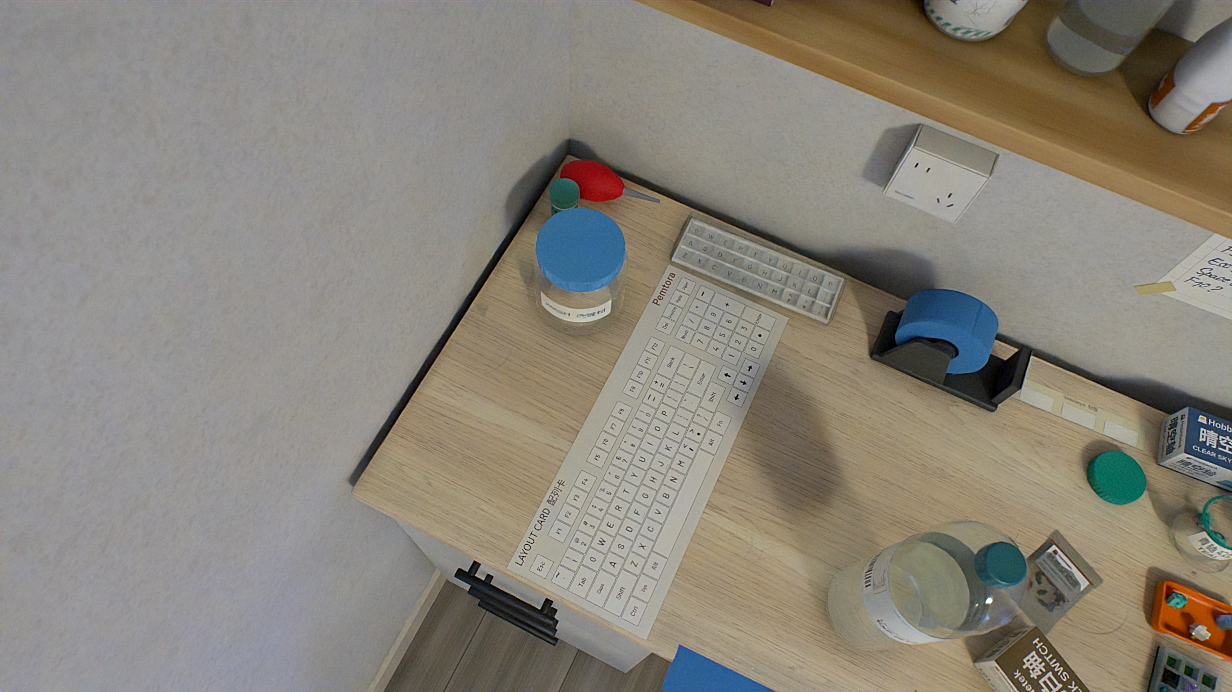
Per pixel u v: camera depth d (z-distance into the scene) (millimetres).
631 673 1535
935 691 855
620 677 1531
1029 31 648
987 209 904
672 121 1017
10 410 439
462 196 881
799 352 1009
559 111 1055
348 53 581
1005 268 969
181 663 745
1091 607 900
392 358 894
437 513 902
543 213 1072
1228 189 594
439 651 1532
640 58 950
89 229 435
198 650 765
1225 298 858
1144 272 879
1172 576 919
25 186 389
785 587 890
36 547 503
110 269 461
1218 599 912
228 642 818
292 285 644
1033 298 991
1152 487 962
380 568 1191
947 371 978
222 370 605
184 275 521
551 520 905
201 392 593
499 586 1169
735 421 966
